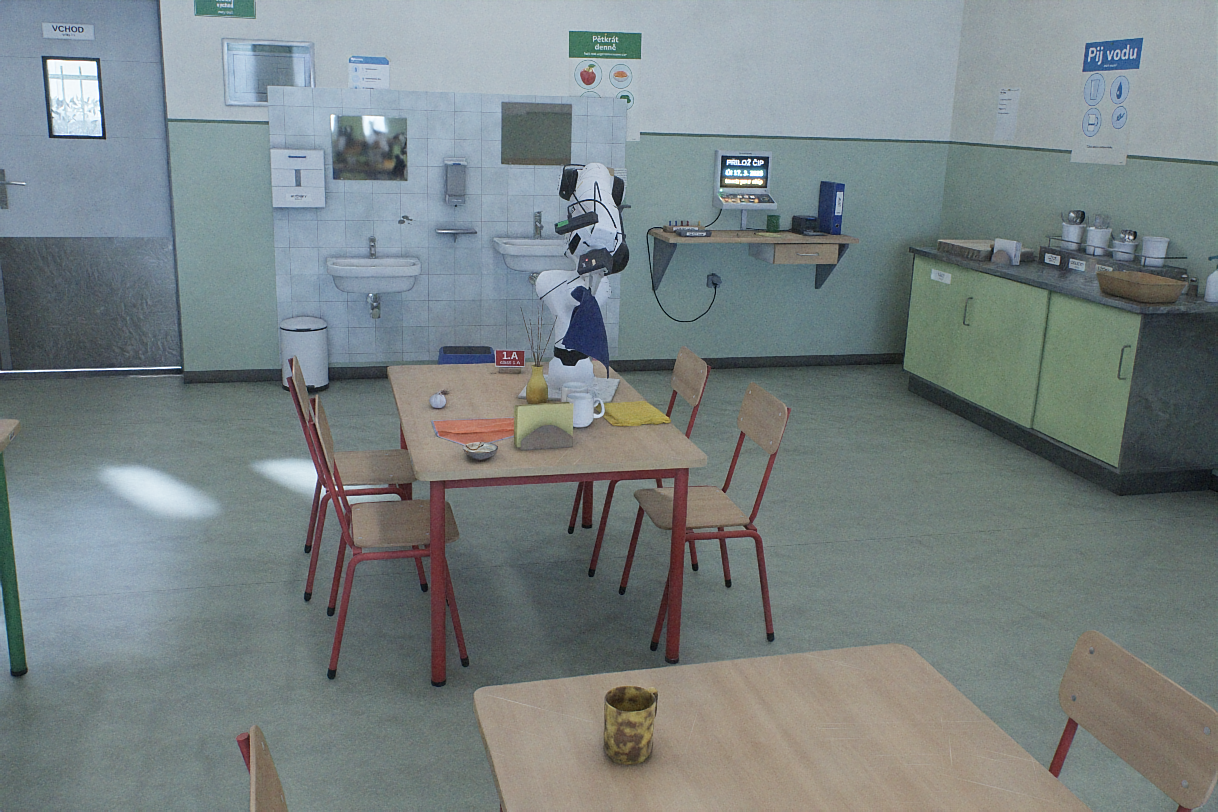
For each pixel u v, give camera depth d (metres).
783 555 4.072
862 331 7.126
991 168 6.515
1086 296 4.903
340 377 6.347
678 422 5.729
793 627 3.509
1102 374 4.865
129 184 6.139
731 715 1.775
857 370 7.020
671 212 6.601
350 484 3.542
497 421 3.340
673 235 6.325
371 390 6.136
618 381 3.834
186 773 2.652
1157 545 4.296
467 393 3.650
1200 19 4.951
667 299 6.734
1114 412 4.800
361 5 5.878
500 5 6.056
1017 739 2.923
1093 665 1.889
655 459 3.041
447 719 2.921
